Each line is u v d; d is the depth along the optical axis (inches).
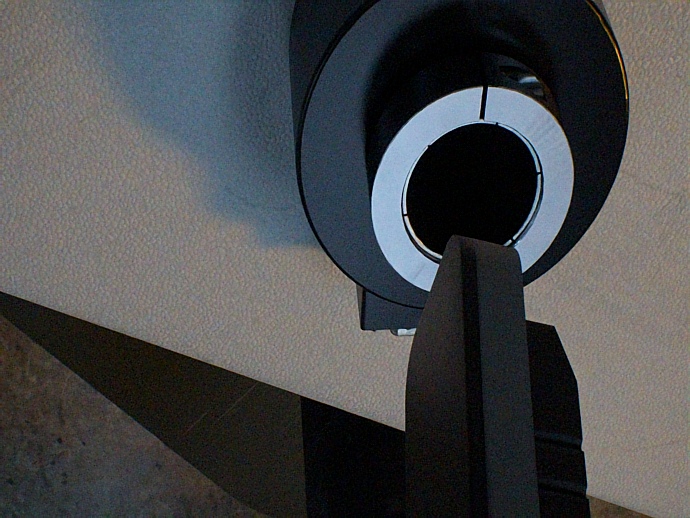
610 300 12.88
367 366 13.10
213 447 32.84
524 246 9.78
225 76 10.74
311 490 21.74
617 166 10.03
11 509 51.76
